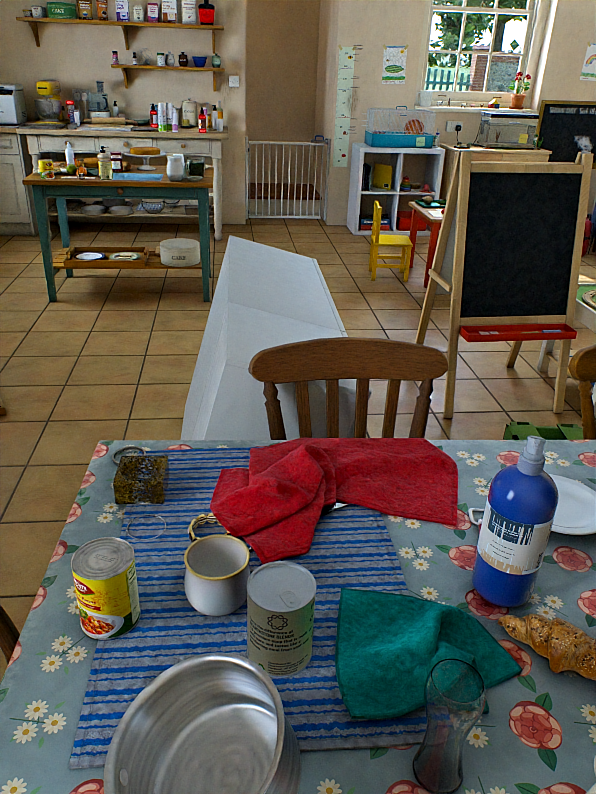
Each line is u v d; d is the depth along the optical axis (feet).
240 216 20.303
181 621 2.753
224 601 2.659
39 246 17.272
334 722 2.355
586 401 4.900
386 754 2.268
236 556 2.854
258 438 5.025
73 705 2.398
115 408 9.499
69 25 17.485
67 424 9.043
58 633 2.692
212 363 5.942
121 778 1.964
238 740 2.164
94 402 9.641
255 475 3.490
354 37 18.308
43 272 15.249
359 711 2.350
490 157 18.759
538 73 19.555
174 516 3.380
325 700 2.435
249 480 3.623
